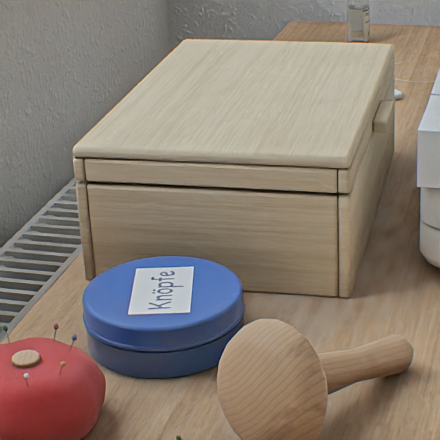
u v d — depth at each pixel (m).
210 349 0.585
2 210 0.952
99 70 1.137
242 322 0.609
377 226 0.743
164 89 0.751
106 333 0.583
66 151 1.073
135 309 0.591
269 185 0.637
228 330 0.590
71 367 0.528
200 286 0.612
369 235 0.731
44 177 1.029
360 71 0.768
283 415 0.493
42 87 1.011
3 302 0.802
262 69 0.783
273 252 0.652
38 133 1.010
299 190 0.634
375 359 0.552
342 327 0.624
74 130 1.087
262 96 0.727
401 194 0.790
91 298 0.604
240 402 0.506
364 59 0.795
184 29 1.326
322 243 0.643
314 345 0.607
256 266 0.659
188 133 0.669
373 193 0.738
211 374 0.586
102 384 0.541
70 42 1.063
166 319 0.580
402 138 0.893
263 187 0.638
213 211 0.652
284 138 0.653
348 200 0.629
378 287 0.665
